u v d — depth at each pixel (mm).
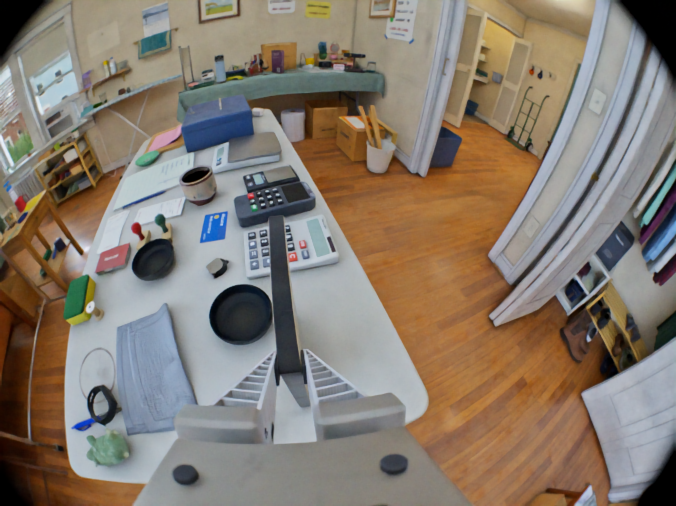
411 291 1285
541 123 2751
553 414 798
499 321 1107
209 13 1341
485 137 3150
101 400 231
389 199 1778
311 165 2029
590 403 734
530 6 1309
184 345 316
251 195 484
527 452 700
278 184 551
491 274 1387
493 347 1080
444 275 1363
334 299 384
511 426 806
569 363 973
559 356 1011
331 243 425
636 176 363
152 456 204
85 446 172
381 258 1417
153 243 410
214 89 1519
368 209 1687
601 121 491
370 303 383
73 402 210
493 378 974
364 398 71
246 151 610
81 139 1598
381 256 1427
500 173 2343
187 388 273
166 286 377
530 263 1153
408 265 1396
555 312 1209
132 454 196
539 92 2488
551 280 844
